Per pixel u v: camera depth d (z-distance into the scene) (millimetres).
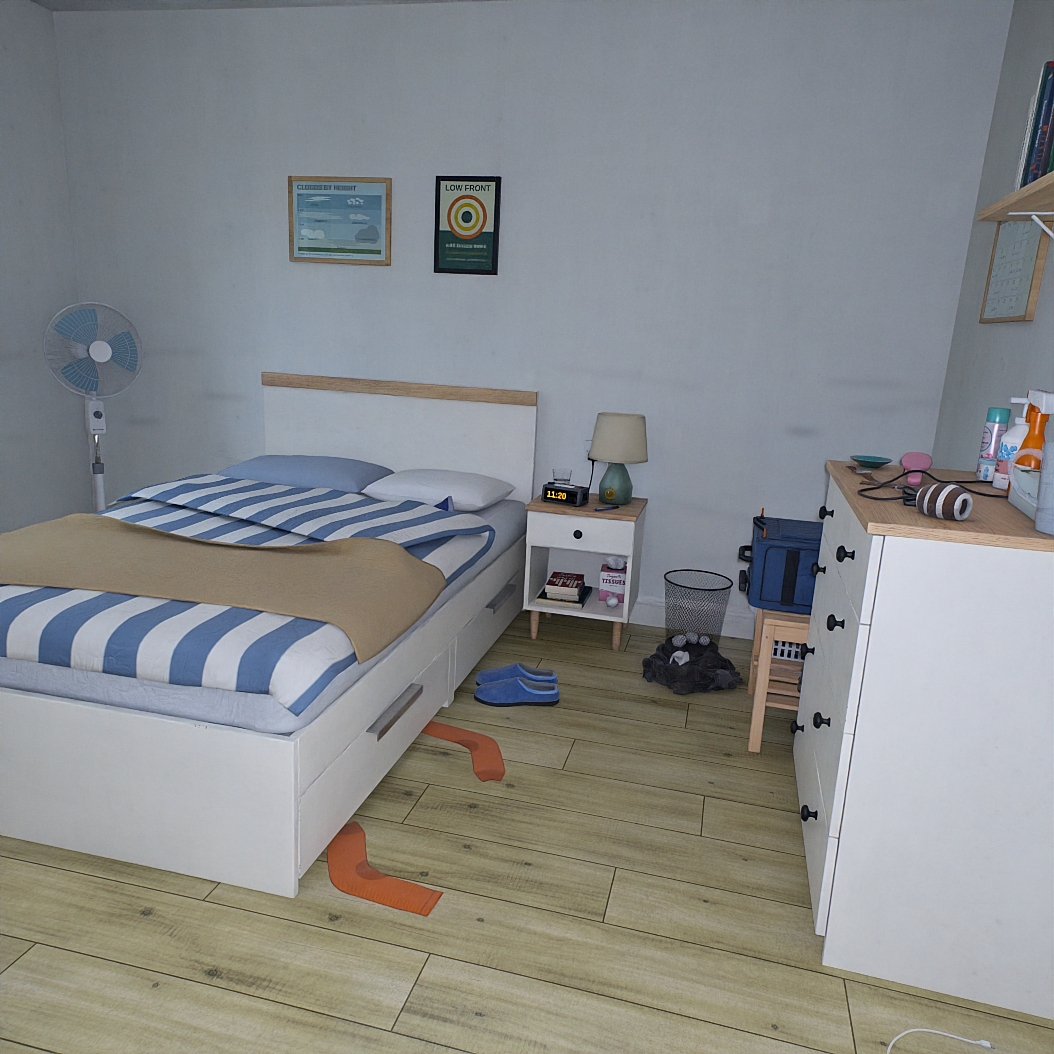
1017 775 1518
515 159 3313
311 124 3488
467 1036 1474
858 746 1578
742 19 3020
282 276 3661
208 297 3770
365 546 2350
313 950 1651
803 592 2430
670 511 3450
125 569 2167
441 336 3538
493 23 3230
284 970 1599
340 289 3607
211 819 1800
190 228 3722
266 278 3681
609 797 2235
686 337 3290
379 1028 1482
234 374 3818
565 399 3461
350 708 1962
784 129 3057
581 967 1642
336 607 1961
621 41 3132
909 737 1551
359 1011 1515
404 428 3613
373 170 3463
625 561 3384
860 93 2976
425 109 3360
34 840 1938
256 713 1744
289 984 1567
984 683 1499
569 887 1870
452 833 2042
